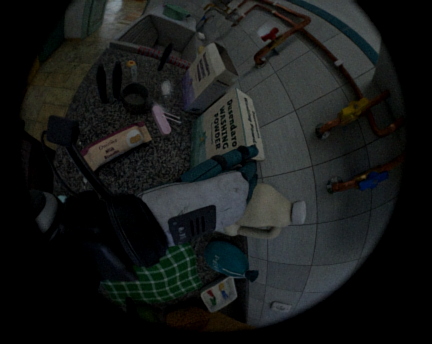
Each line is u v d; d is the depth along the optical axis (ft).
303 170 0.756
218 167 0.373
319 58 0.638
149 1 2.212
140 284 0.337
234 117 0.813
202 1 2.785
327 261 0.262
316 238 0.472
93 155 0.527
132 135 0.763
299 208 0.447
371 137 0.305
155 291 0.352
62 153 0.420
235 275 0.550
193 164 1.138
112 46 1.063
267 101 1.117
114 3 3.584
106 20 3.157
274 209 0.532
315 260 0.360
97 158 0.549
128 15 4.505
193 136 1.264
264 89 1.155
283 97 0.973
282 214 0.494
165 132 1.098
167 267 0.598
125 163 0.811
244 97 0.914
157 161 1.002
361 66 0.299
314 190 0.642
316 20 0.525
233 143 0.769
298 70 0.835
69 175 0.428
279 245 0.703
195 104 1.289
